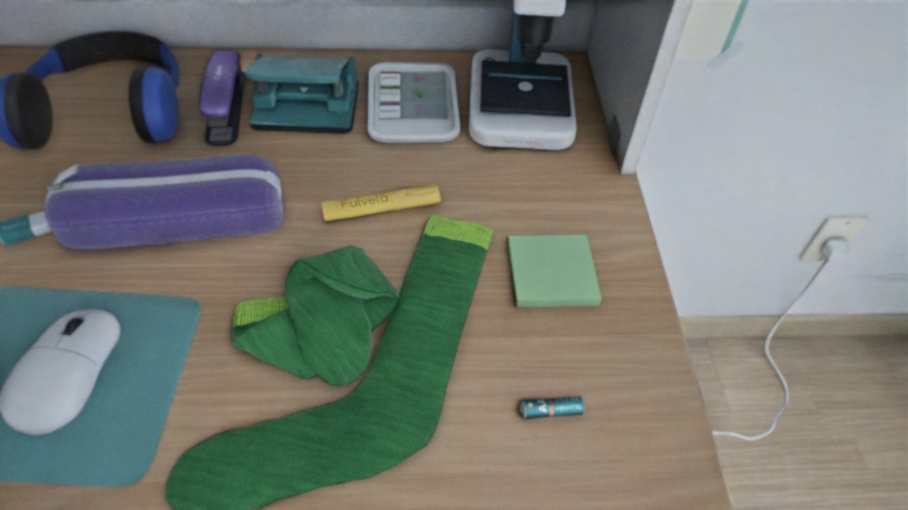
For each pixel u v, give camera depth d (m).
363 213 0.678
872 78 0.985
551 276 0.637
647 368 0.594
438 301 0.614
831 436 1.369
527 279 0.634
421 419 0.545
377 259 0.653
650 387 0.582
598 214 0.702
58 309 0.599
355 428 0.533
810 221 1.226
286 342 0.564
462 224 0.674
